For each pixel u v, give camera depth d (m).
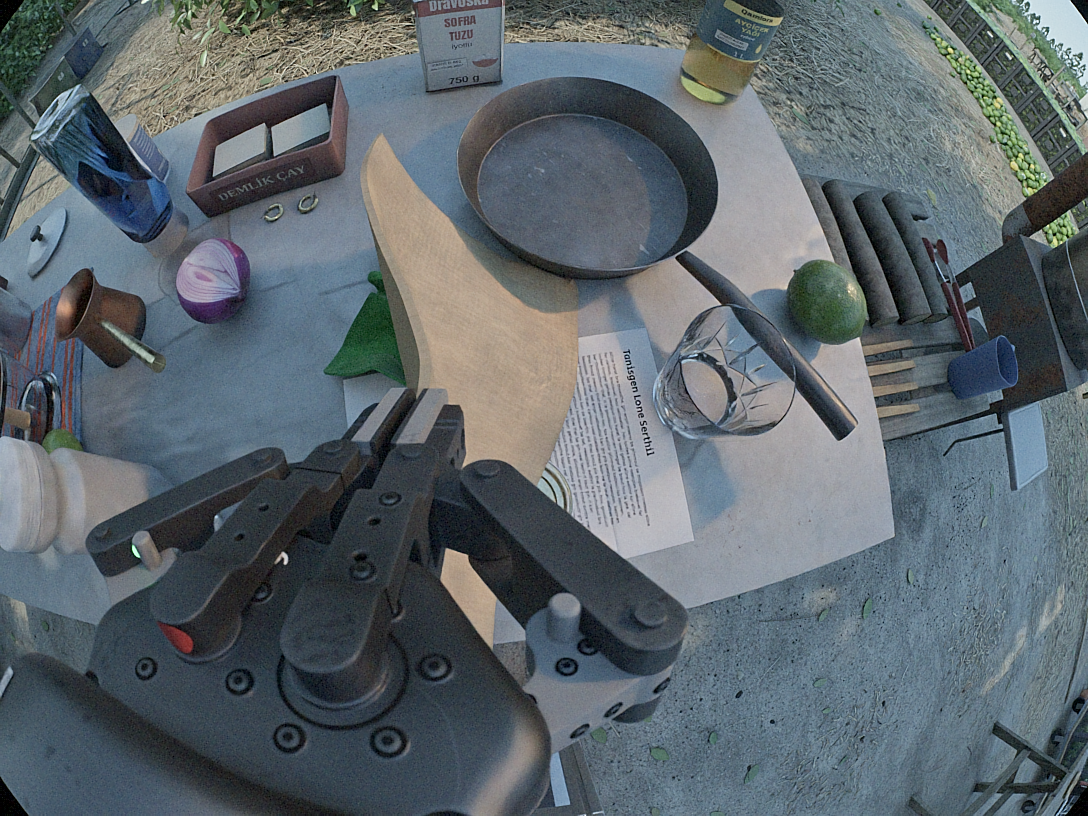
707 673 1.019
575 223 0.381
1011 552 1.154
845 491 0.356
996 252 0.665
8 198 1.051
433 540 0.105
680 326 0.373
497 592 0.096
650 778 0.945
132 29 1.473
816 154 1.405
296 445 0.329
